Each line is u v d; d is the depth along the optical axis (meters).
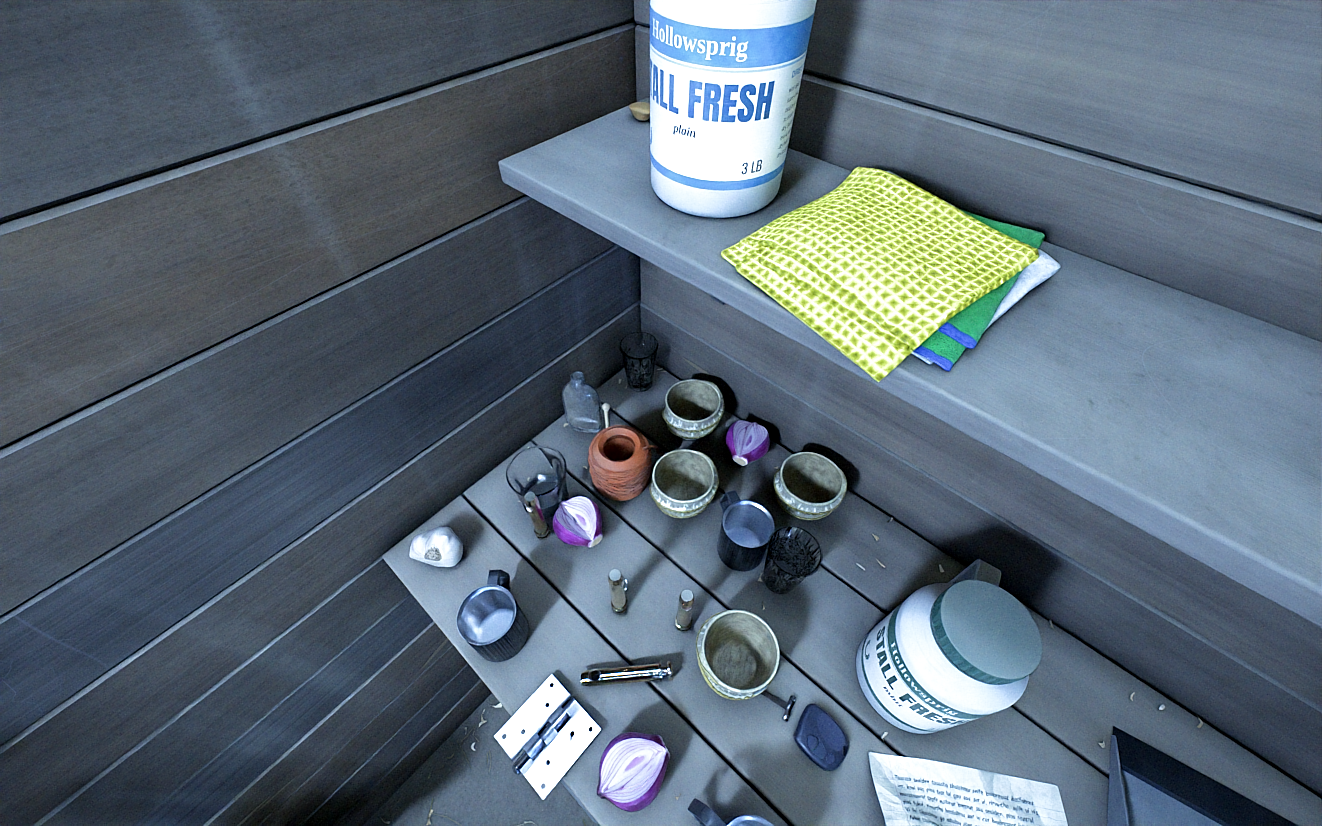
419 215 0.536
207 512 0.533
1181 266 0.403
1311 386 0.344
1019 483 0.615
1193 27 0.331
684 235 0.452
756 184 0.447
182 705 0.637
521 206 0.627
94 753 0.580
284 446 0.562
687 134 0.415
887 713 0.606
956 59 0.422
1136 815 0.566
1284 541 0.274
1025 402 0.334
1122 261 0.426
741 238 0.450
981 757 0.602
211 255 0.420
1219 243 0.381
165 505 0.497
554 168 0.527
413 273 0.566
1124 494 0.296
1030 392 0.339
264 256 0.449
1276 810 0.573
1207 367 0.355
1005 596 0.506
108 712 0.566
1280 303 0.378
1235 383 0.345
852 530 0.783
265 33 0.376
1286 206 0.350
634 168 0.528
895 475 0.749
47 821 0.580
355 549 0.721
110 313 0.392
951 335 0.353
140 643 0.553
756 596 0.718
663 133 0.432
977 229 0.399
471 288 0.635
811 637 0.685
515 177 0.531
